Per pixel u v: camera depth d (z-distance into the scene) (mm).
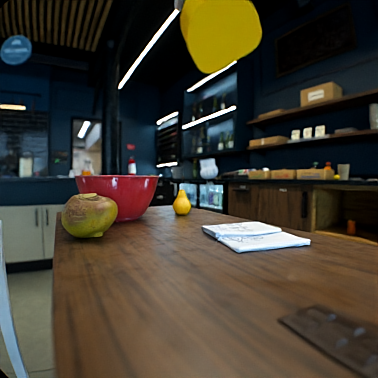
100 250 438
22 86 3805
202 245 482
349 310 227
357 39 1724
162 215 871
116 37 2864
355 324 195
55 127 4236
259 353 173
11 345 521
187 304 252
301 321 203
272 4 2436
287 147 2382
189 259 397
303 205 1668
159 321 218
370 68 1666
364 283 288
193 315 230
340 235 1521
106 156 3005
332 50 1927
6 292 524
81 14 2247
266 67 2624
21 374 527
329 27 1921
